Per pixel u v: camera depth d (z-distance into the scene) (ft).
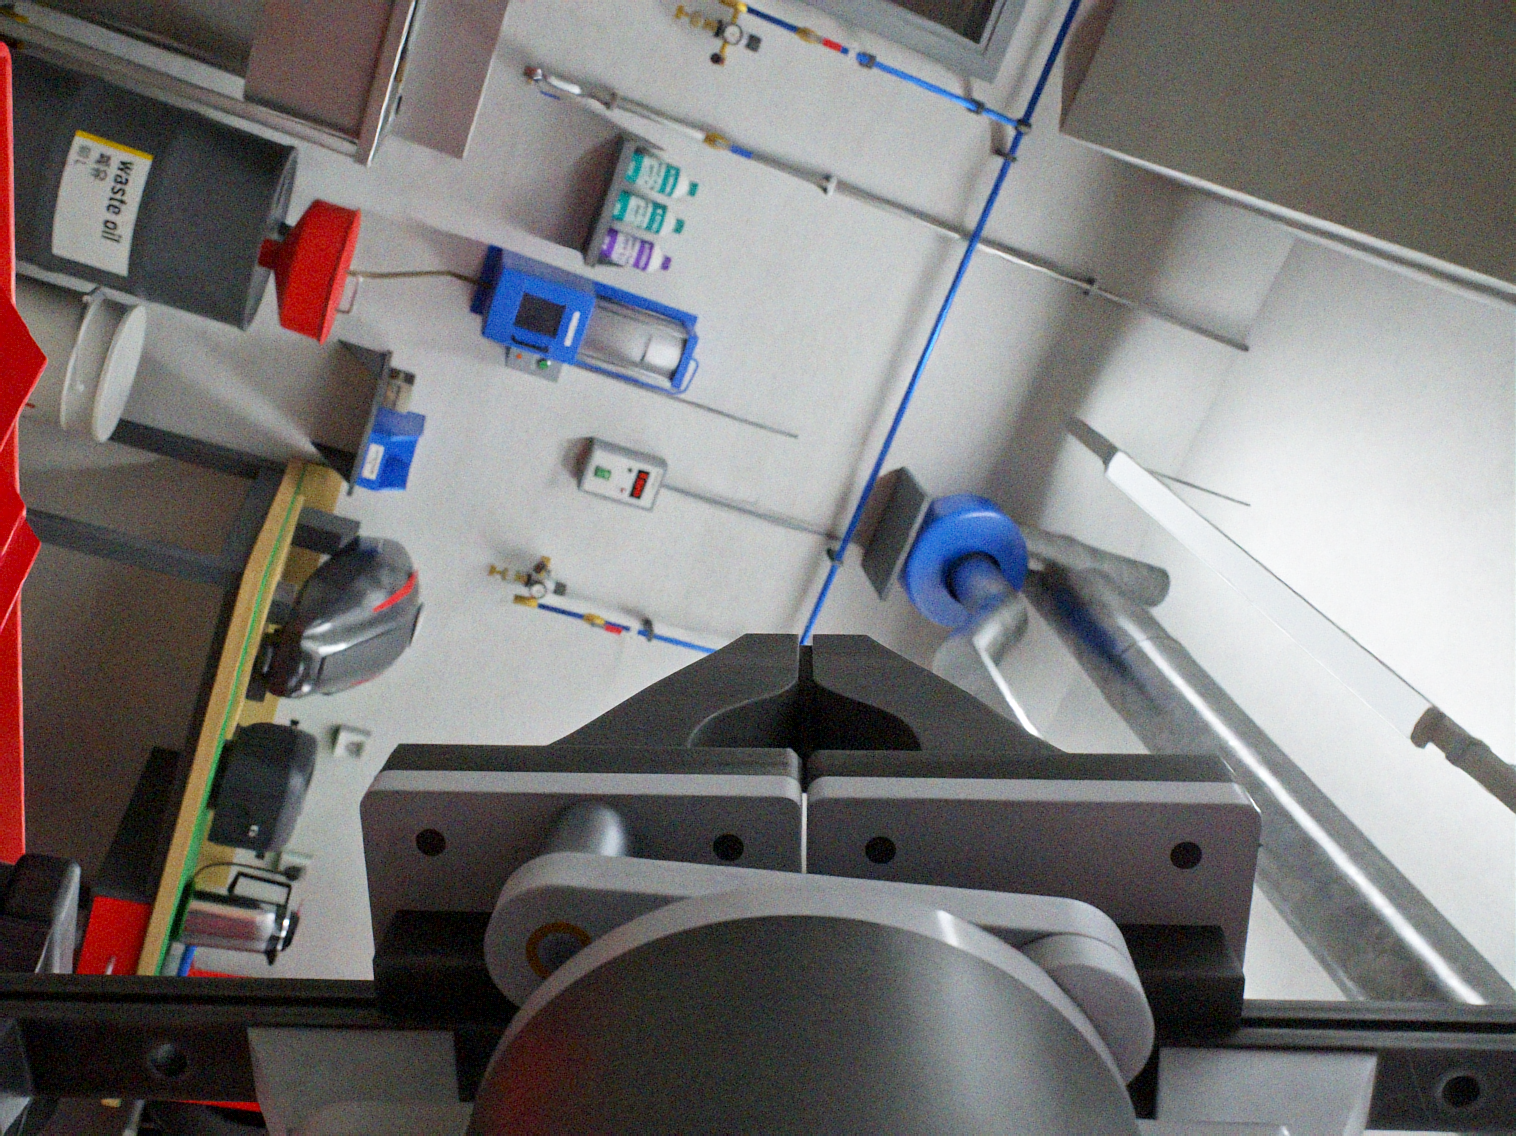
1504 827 7.929
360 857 12.112
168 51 9.172
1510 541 8.445
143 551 8.496
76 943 11.939
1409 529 9.265
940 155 10.533
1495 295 7.416
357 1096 0.375
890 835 0.412
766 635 0.655
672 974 0.308
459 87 9.661
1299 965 9.128
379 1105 0.358
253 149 8.497
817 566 11.774
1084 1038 0.327
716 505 11.372
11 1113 0.404
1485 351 9.059
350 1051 0.393
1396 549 9.327
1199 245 11.223
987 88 10.392
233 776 9.659
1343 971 7.432
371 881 0.424
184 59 9.321
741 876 0.366
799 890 0.331
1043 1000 0.324
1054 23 10.287
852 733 0.573
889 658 0.620
